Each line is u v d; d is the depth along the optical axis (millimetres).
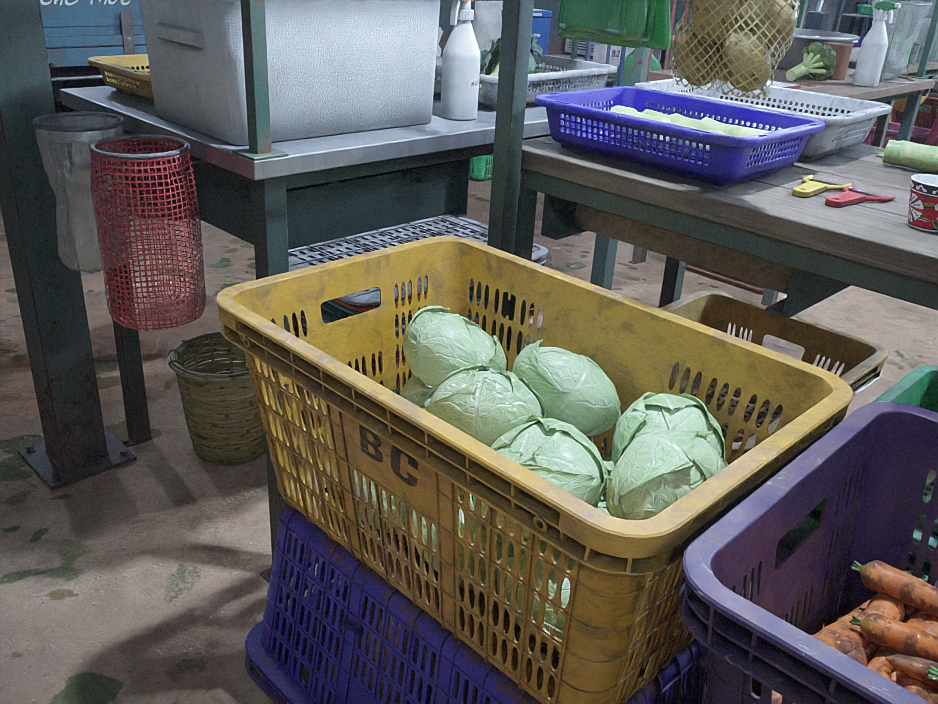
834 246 1083
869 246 1052
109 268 1314
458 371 1131
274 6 1260
